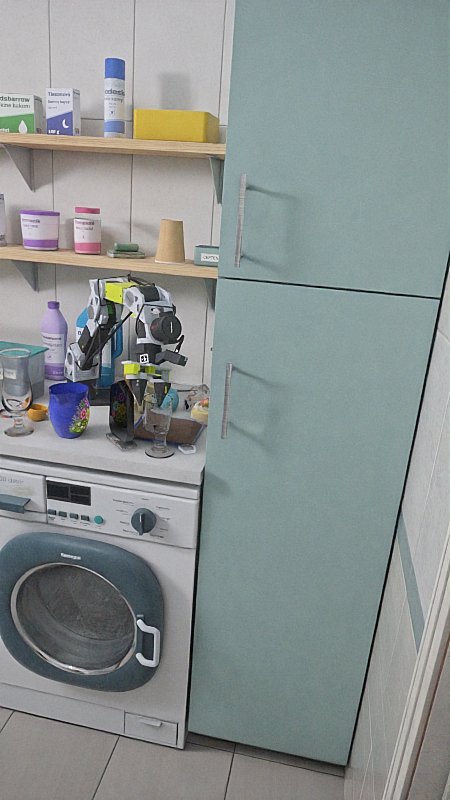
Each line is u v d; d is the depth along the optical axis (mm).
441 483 907
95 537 1406
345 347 1144
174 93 1586
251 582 1368
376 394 1163
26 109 1550
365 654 1373
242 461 1270
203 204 1668
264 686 1464
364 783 1229
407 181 1026
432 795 830
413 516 1096
